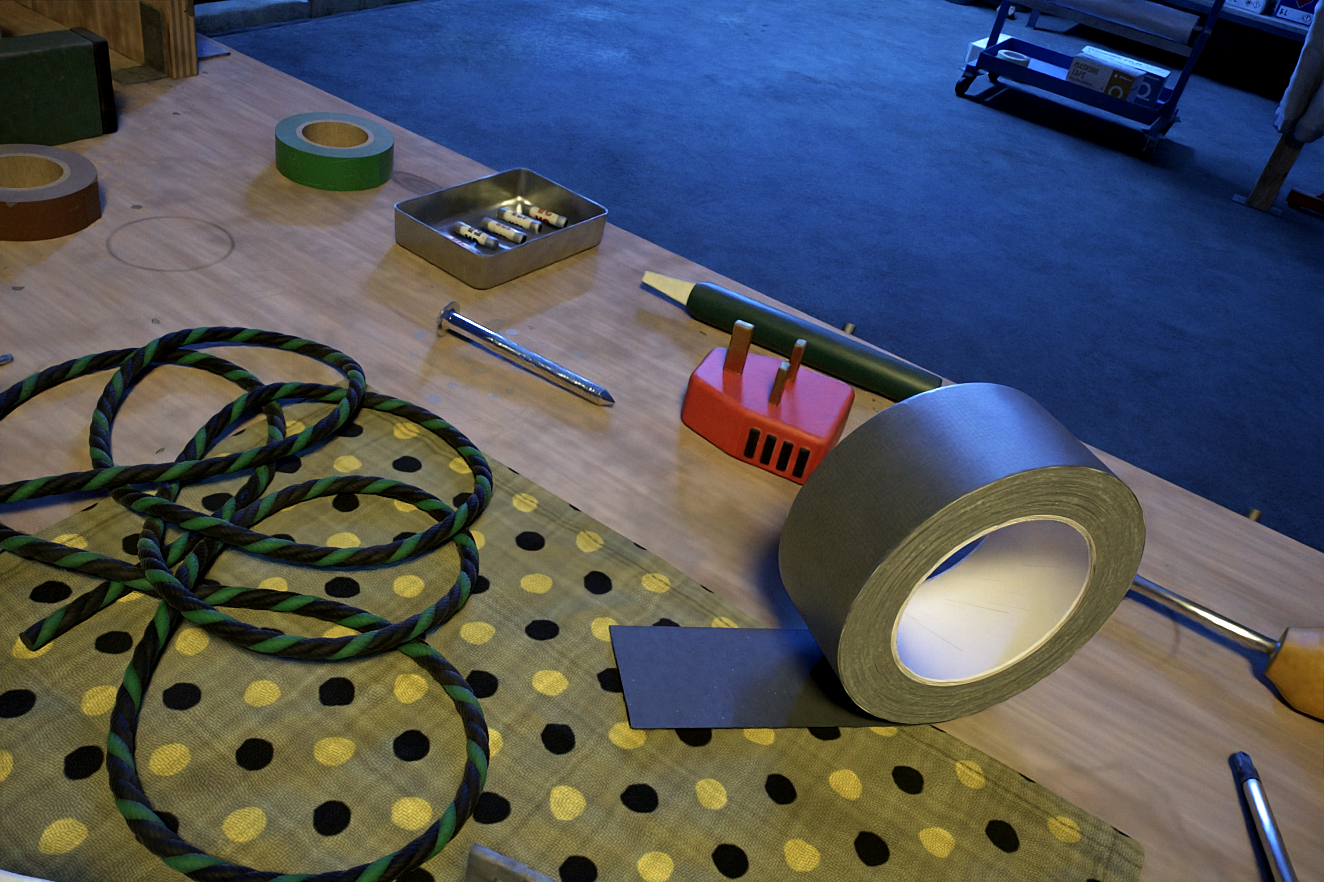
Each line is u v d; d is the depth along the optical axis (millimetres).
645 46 3659
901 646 321
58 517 343
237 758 283
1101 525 305
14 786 266
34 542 316
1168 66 4874
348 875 256
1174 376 2351
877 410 485
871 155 3170
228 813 270
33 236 473
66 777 270
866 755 322
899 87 3809
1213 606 413
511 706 312
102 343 422
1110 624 393
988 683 334
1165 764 342
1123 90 3600
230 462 359
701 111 3217
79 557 313
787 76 3672
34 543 316
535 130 2852
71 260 466
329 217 541
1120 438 2092
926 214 2867
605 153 2809
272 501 356
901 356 2202
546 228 573
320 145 564
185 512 331
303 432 378
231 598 321
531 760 298
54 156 501
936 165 3202
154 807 267
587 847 280
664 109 3172
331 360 430
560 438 425
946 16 4890
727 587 373
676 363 487
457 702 305
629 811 291
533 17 3699
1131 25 3534
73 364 398
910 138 3365
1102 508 301
